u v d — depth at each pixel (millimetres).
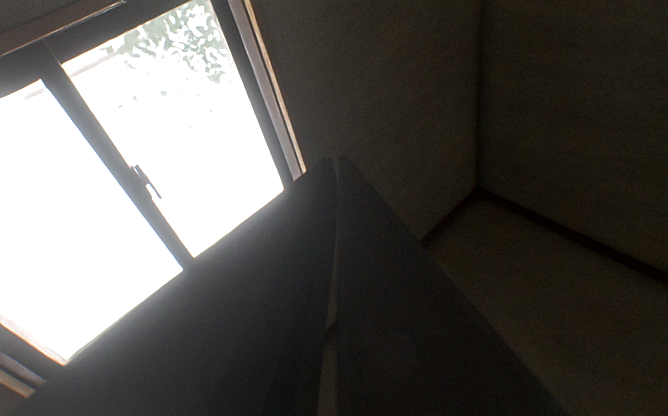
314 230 51
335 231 61
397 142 942
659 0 681
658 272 943
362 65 775
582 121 892
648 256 950
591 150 913
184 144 689
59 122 528
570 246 1072
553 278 1019
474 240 1172
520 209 1180
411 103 918
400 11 783
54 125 525
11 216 535
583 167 952
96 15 484
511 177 1157
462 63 983
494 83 1029
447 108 1019
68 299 629
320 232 54
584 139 911
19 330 599
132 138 630
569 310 952
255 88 720
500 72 996
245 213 833
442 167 1119
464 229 1214
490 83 1040
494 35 955
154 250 692
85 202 588
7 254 550
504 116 1059
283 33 641
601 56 791
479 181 1283
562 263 1042
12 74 469
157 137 654
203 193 750
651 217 891
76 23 474
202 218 771
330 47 710
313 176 57
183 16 607
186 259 727
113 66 574
